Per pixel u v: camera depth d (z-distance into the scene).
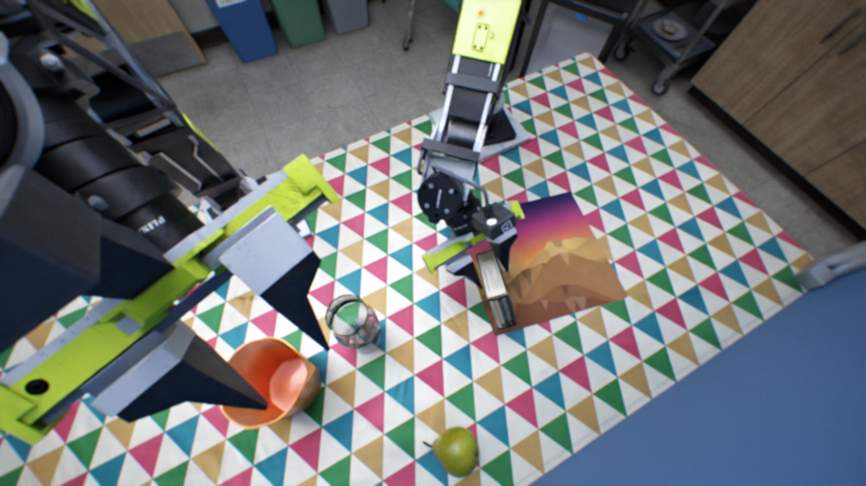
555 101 0.906
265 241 0.177
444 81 2.070
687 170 0.813
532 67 2.030
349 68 2.110
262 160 1.802
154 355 0.163
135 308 0.148
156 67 2.003
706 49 1.882
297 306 0.194
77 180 0.138
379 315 0.658
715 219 0.757
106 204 0.137
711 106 1.967
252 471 0.548
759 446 0.329
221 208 0.607
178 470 0.548
